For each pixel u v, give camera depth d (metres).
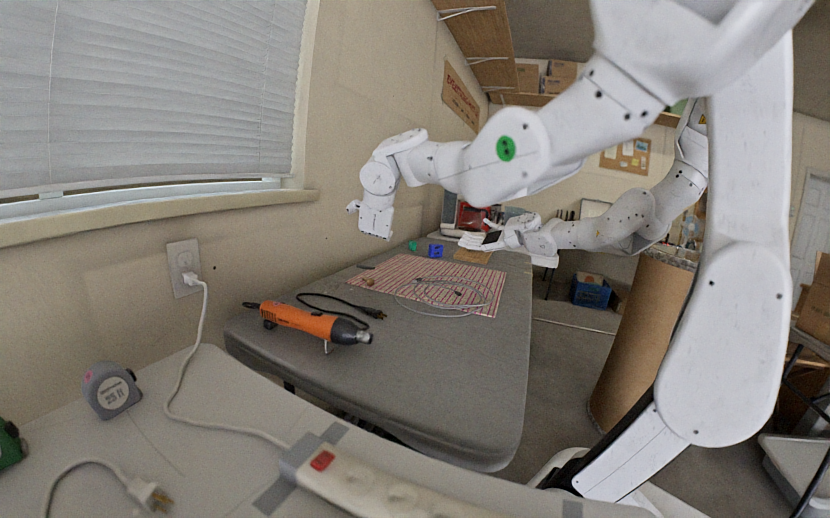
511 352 0.524
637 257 2.846
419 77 1.313
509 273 1.032
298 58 0.678
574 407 1.268
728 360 0.198
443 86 1.640
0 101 0.156
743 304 0.187
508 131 0.279
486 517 0.197
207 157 0.529
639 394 0.926
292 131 0.742
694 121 0.362
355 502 0.209
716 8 0.099
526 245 0.844
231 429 0.287
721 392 0.201
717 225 0.230
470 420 0.354
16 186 0.206
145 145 0.395
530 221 0.792
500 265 1.130
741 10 0.078
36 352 0.229
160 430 0.254
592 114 0.212
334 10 0.685
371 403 0.379
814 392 0.630
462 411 0.371
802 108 1.347
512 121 0.270
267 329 0.531
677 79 0.139
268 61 0.595
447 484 0.257
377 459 0.286
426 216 1.767
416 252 1.232
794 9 0.066
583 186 2.971
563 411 1.247
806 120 1.411
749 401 0.171
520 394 0.405
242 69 0.538
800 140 1.510
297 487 0.235
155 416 0.271
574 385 1.445
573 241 0.664
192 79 0.442
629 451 0.330
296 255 0.803
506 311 0.708
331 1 0.661
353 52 0.823
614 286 3.036
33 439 0.157
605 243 0.546
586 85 0.207
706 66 0.114
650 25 0.133
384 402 0.381
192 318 0.519
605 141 0.225
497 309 0.718
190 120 0.470
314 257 0.880
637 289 1.030
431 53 1.388
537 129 0.254
